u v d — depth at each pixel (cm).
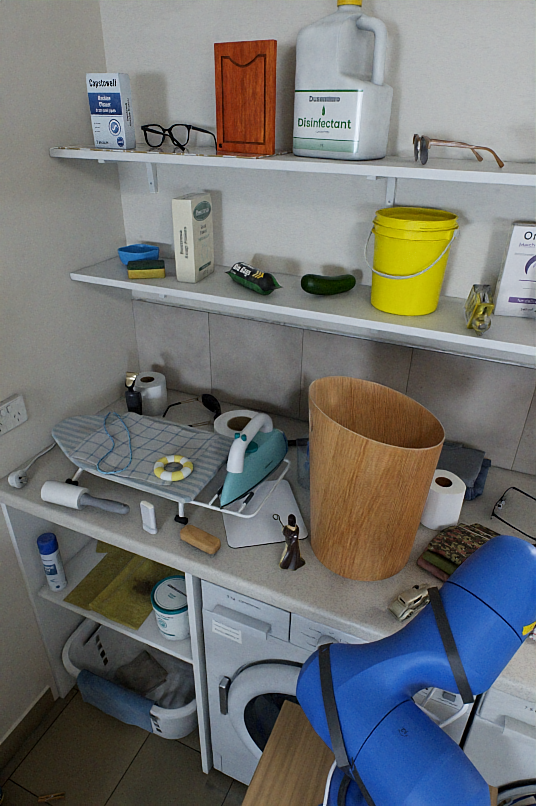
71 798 151.2
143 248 151.5
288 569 109.3
